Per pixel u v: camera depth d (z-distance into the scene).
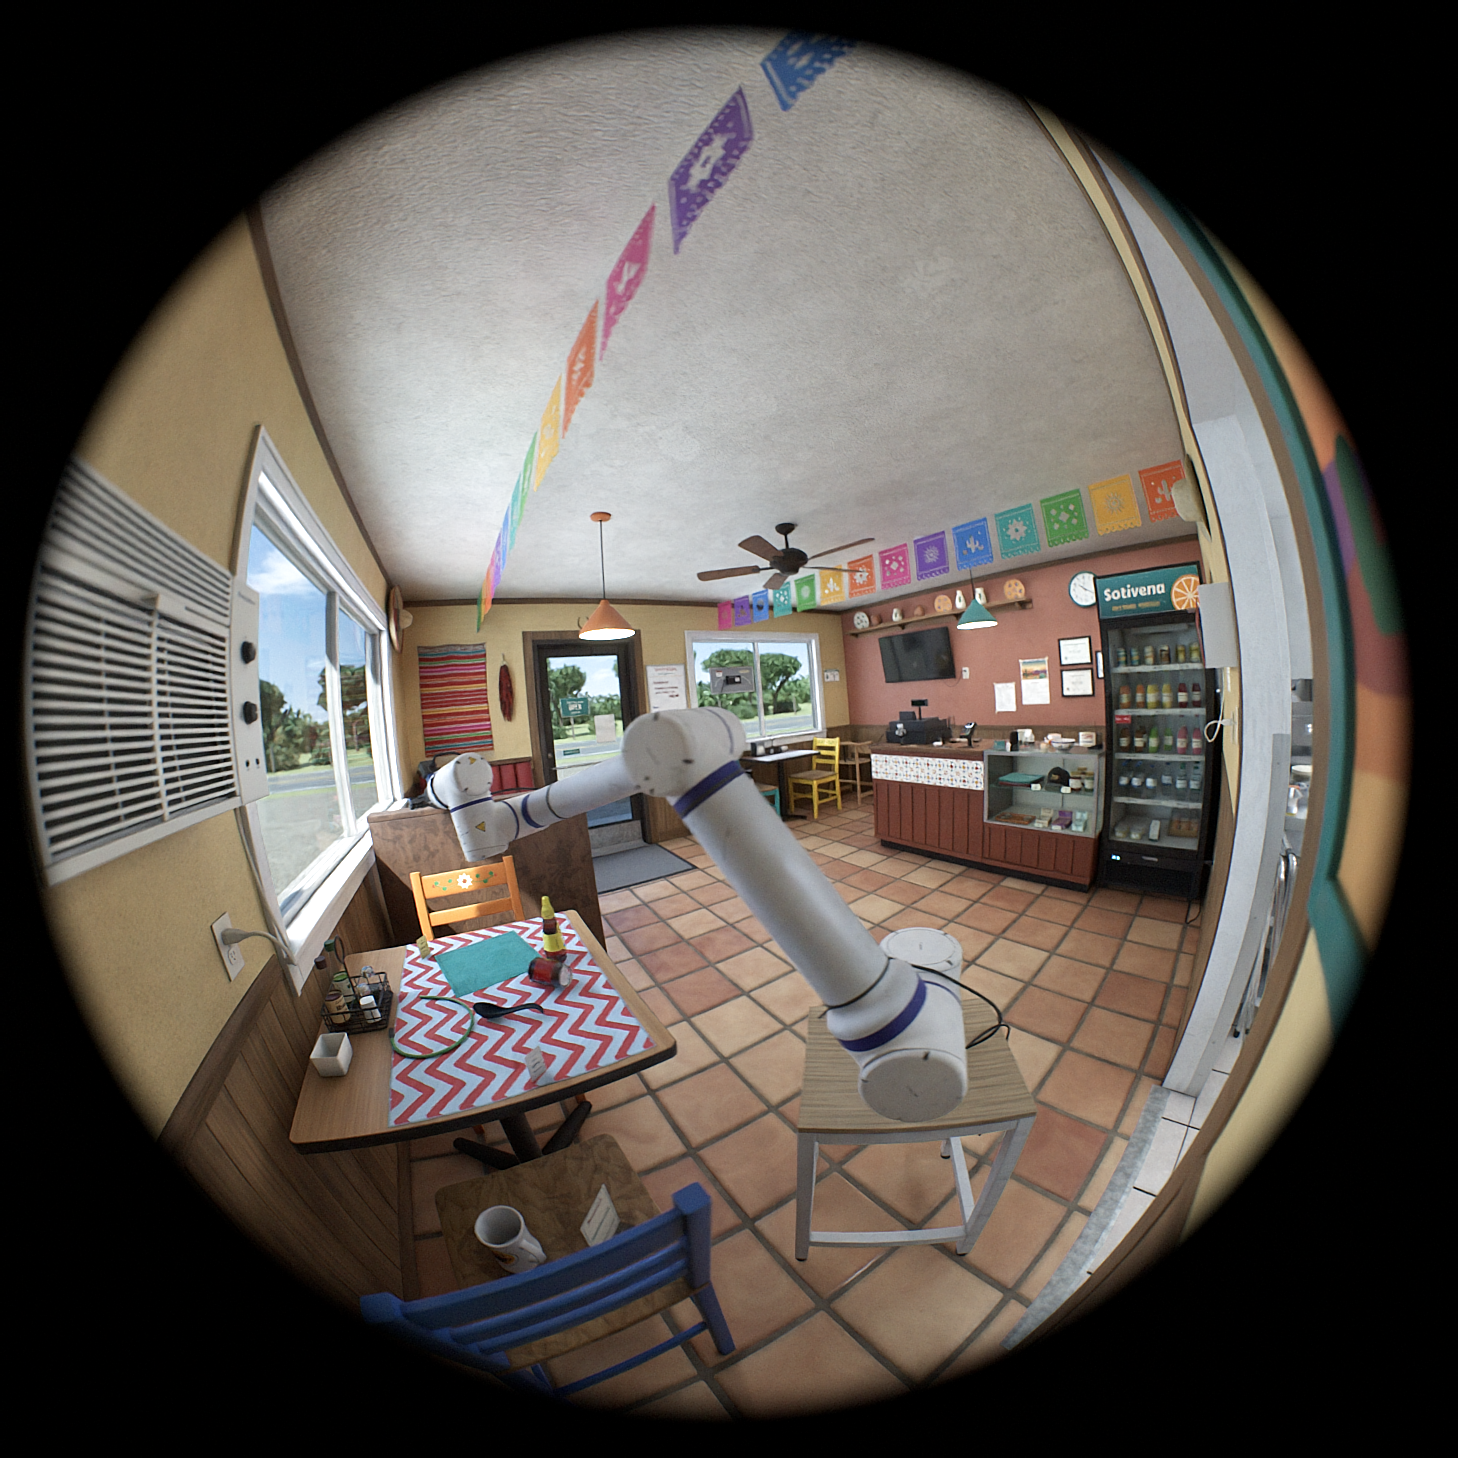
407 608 3.242
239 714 0.520
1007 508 2.330
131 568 0.229
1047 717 3.626
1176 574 1.657
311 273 0.467
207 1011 0.355
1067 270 0.609
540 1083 0.618
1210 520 0.946
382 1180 0.635
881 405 1.413
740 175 0.514
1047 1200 0.602
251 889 0.620
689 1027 1.695
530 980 0.955
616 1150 0.706
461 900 1.740
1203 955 0.925
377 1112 0.475
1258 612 0.641
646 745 0.609
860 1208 0.770
